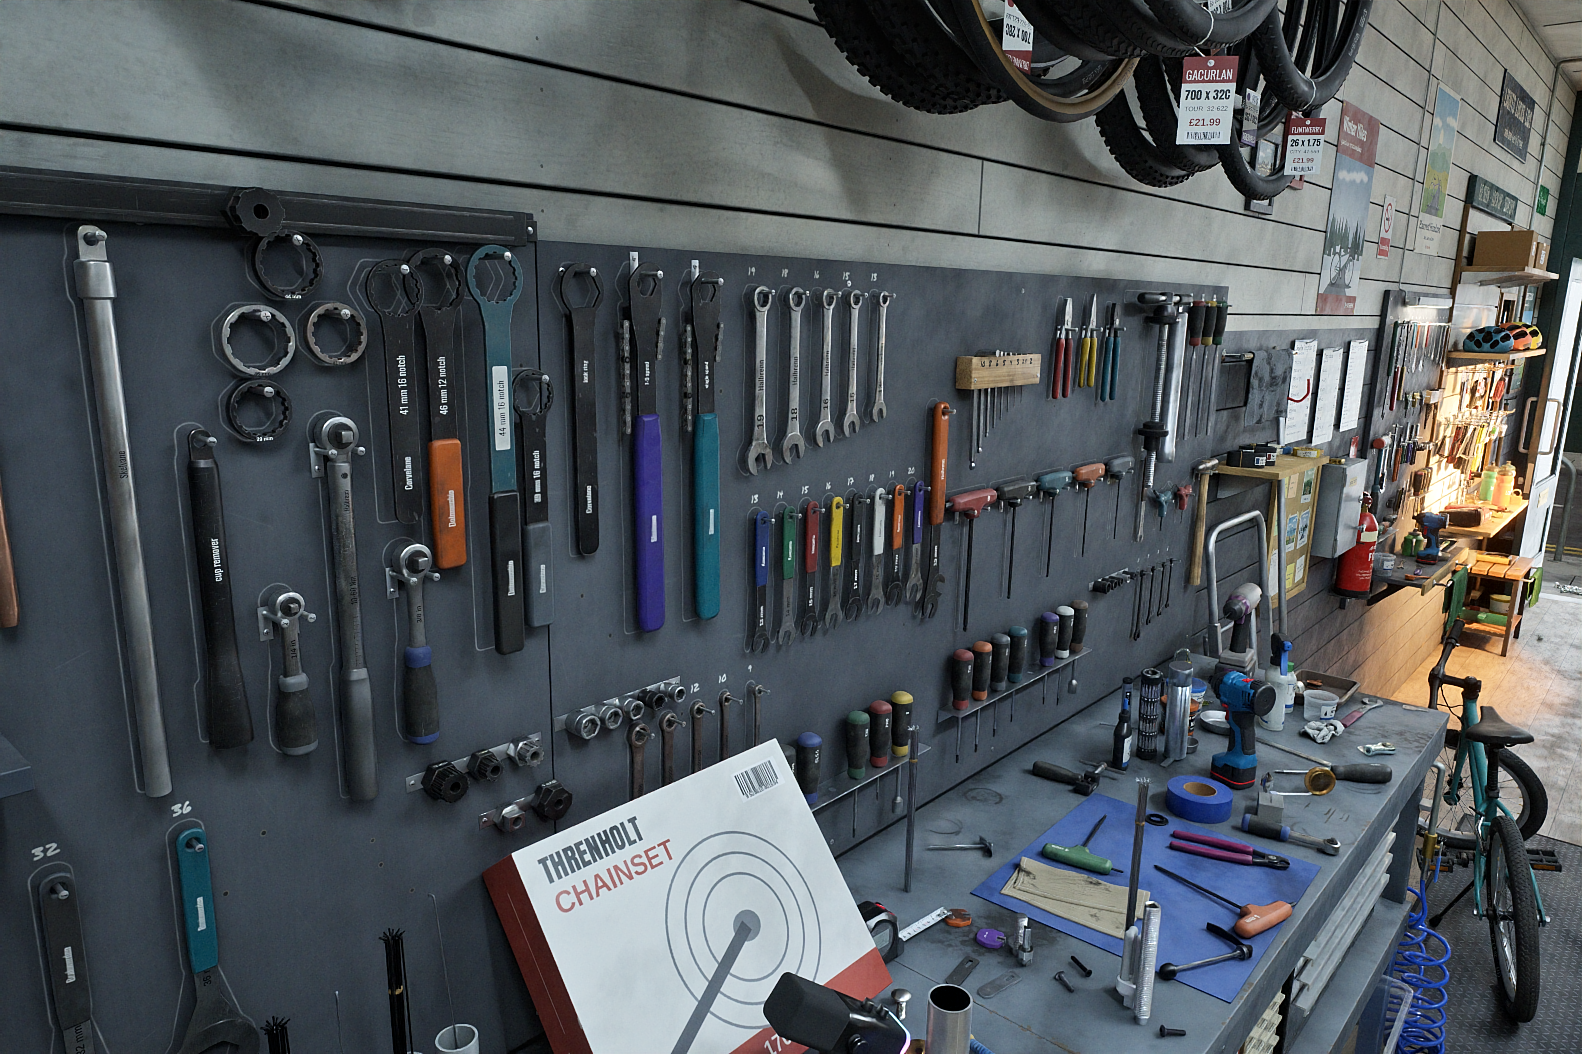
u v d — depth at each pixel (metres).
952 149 1.585
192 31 0.808
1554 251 6.460
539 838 1.170
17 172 0.713
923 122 1.520
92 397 0.781
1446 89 3.835
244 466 0.870
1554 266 6.471
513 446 1.020
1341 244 3.160
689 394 1.201
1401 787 1.981
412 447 0.946
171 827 0.872
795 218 1.350
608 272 1.116
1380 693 4.744
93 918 0.839
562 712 1.166
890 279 1.489
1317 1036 1.965
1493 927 2.898
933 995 0.954
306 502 0.913
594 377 1.108
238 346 0.851
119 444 0.776
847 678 1.567
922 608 1.664
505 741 1.114
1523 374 6.405
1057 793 1.889
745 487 1.331
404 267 0.896
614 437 1.159
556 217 1.080
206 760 0.885
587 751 1.203
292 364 0.885
